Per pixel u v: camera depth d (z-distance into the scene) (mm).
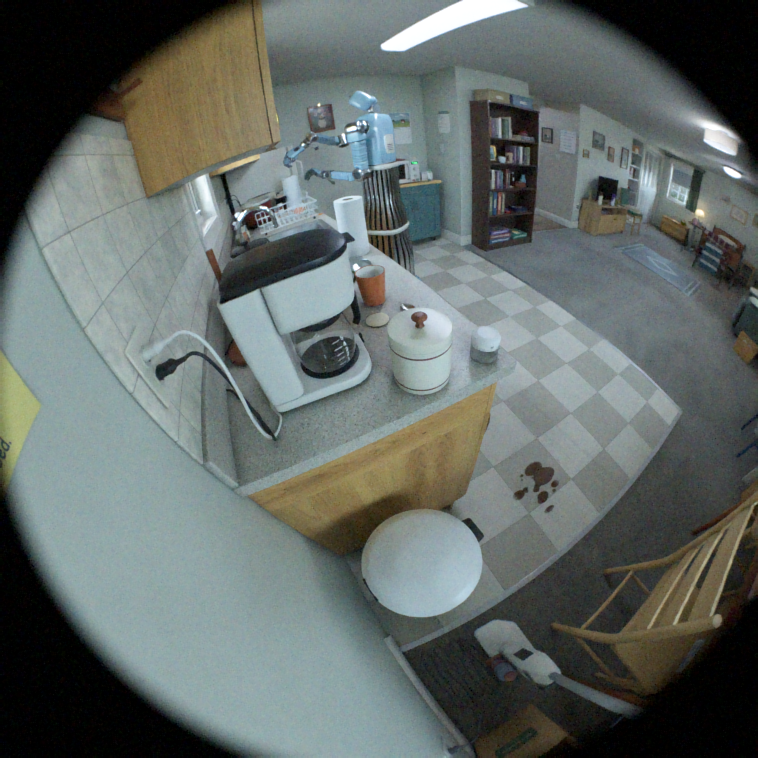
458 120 2081
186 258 593
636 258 3111
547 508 1196
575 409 1562
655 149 3188
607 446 1362
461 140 2263
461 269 2784
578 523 1111
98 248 196
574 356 1858
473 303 2353
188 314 536
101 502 136
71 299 146
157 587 147
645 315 2160
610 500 1149
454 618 906
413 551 622
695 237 3730
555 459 1368
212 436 439
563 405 1593
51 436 100
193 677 99
